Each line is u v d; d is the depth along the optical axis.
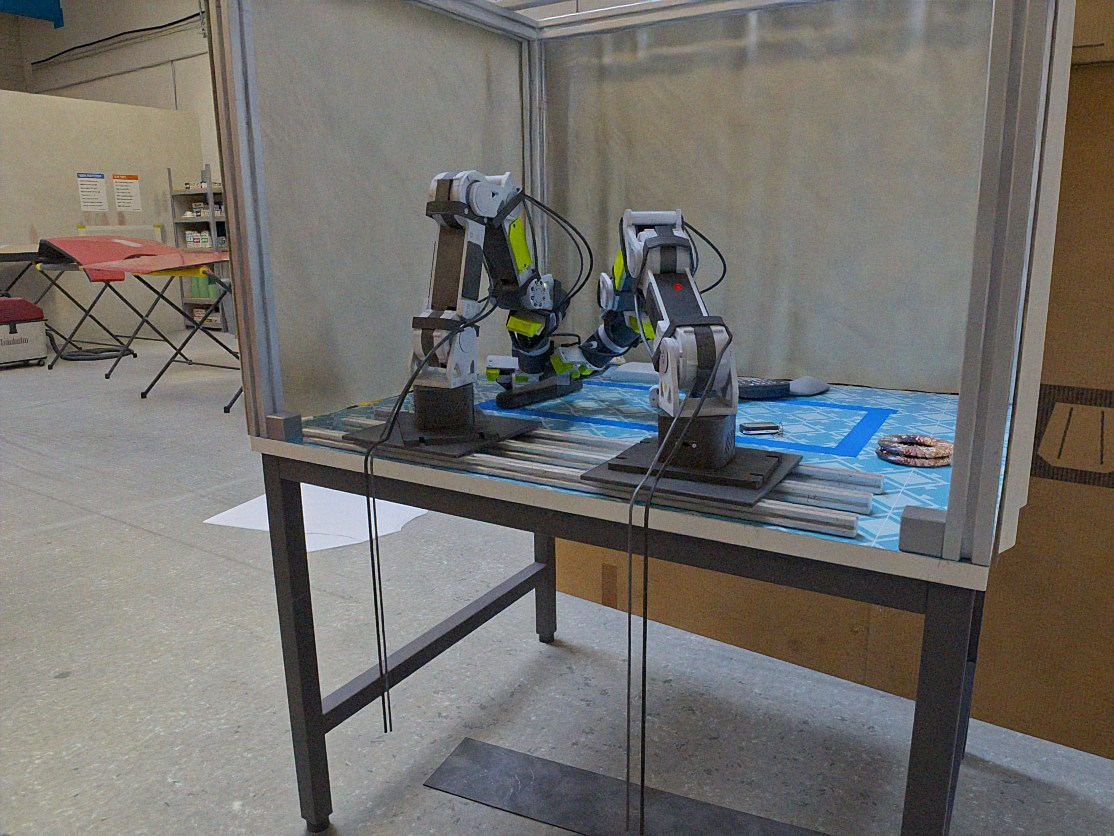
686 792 1.470
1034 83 0.624
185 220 8.692
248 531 2.807
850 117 1.467
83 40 9.914
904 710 1.710
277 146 1.233
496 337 1.787
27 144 7.492
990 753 1.559
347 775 1.526
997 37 0.631
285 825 1.393
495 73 1.689
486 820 1.405
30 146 7.516
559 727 1.673
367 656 1.965
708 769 1.533
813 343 1.581
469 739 1.629
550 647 2.000
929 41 1.373
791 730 1.650
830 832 1.362
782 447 1.121
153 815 1.415
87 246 5.938
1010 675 1.612
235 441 4.049
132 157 8.374
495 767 1.542
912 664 1.731
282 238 1.263
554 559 1.993
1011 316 0.666
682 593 2.059
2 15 10.500
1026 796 1.435
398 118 1.455
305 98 1.255
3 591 2.331
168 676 1.875
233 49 1.084
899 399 1.428
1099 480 1.455
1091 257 1.398
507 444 1.081
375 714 1.724
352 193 1.374
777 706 1.735
